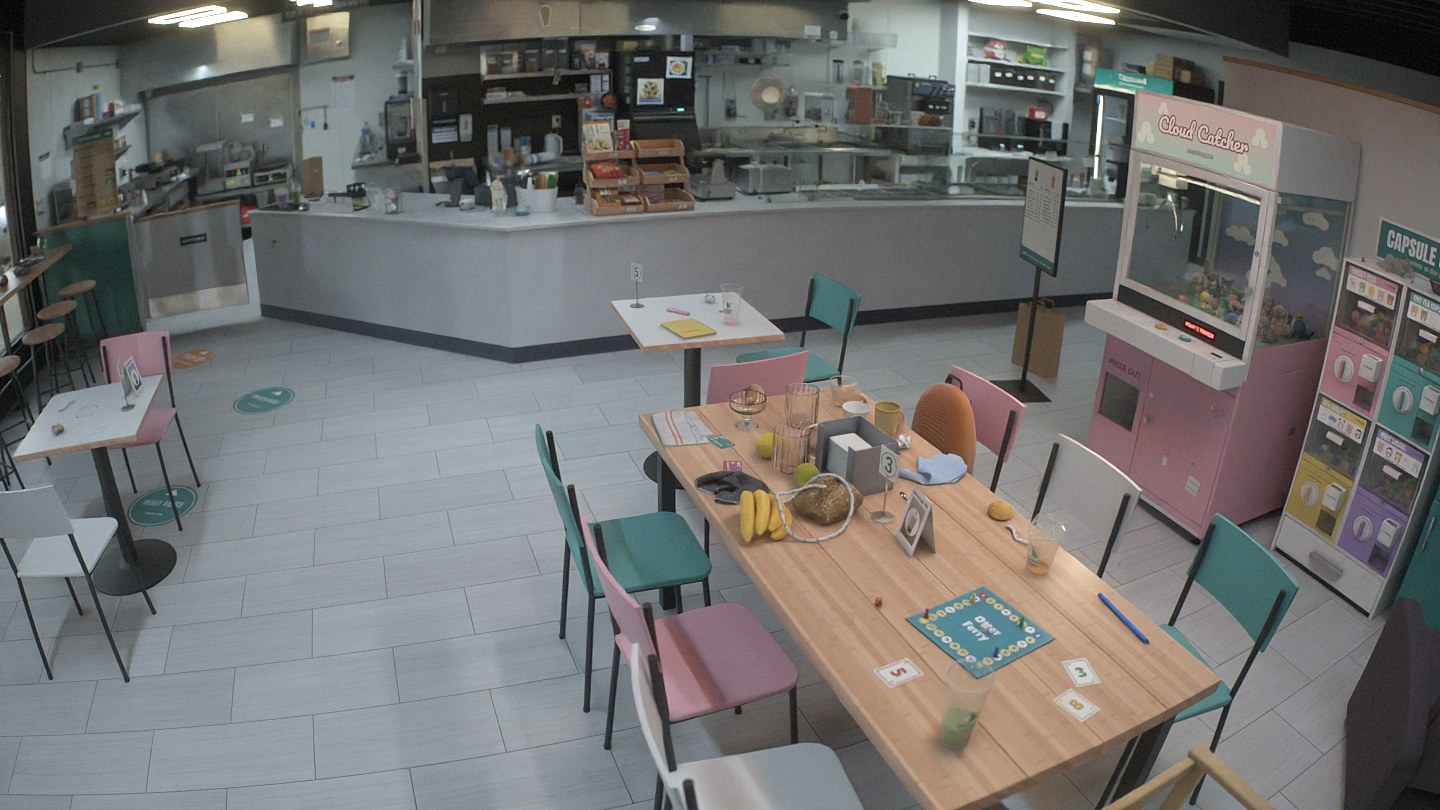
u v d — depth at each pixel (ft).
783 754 6.272
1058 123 30.066
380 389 16.278
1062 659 5.827
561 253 17.054
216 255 19.438
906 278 20.195
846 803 5.799
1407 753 5.367
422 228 17.328
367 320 18.993
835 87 27.563
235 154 28.101
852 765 8.040
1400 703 5.918
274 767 7.450
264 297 20.391
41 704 7.456
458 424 14.918
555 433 14.683
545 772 7.856
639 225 17.405
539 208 17.633
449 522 11.995
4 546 7.209
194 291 19.536
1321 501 10.305
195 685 8.354
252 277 24.250
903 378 17.259
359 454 13.774
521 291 17.064
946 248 20.271
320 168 21.086
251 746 7.658
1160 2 19.749
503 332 17.433
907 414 15.677
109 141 17.026
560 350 17.854
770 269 18.849
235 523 11.593
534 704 8.745
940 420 9.620
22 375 16.059
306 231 18.856
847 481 7.750
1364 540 9.525
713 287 18.541
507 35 20.488
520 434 14.617
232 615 9.624
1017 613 6.338
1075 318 21.484
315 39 28.562
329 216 18.267
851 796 5.861
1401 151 9.040
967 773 4.870
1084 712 5.294
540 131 25.384
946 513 7.755
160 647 8.846
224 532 11.345
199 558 10.679
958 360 18.289
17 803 6.007
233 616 9.609
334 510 12.116
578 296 17.544
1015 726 5.227
